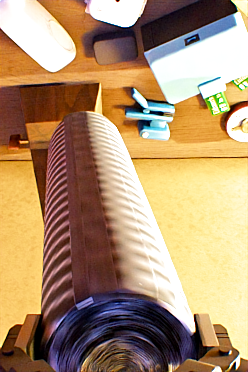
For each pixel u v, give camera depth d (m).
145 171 0.933
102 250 0.290
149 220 0.356
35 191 0.896
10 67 0.820
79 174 0.403
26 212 0.865
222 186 0.914
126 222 0.326
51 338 0.263
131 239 0.305
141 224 0.334
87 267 0.276
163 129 0.875
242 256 0.818
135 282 0.262
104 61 0.797
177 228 0.851
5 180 0.911
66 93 0.826
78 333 0.262
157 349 0.262
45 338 0.267
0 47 0.798
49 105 0.814
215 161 0.953
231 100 0.875
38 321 0.278
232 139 0.926
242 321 0.744
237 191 0.907
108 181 0.387
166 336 0.266
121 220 0.327
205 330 0.267
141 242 0.307
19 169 0.929
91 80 0.841
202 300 0.765
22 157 0.930
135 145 0.925
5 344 0.264
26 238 0.831
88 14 0.772
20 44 0.725
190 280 0.787
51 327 0.265
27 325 0.274
